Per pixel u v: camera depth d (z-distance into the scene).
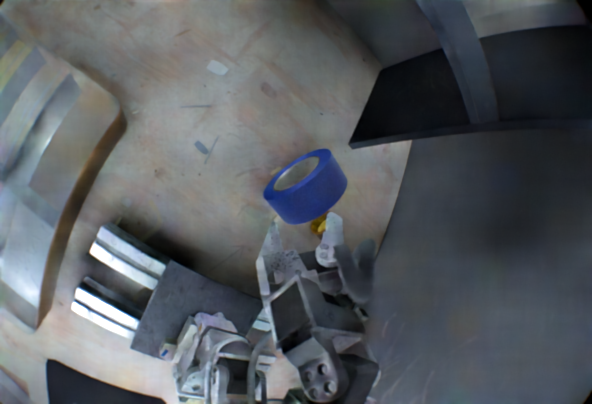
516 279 0.217
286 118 0.343
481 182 0.369
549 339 0.099
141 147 0.222
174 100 0.239
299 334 0.088
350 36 0.434
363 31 0.436
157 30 0.199
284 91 0.337
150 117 0.224
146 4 0.172
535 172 0.243
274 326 0.104
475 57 0.126
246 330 0.274
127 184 0.216
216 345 0.141
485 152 0.383
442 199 0.447
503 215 0.293
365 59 0.470
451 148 0.483
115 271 0.208
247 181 0.313
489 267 0.278
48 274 0.118
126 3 0.150
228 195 0.298
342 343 0.104
